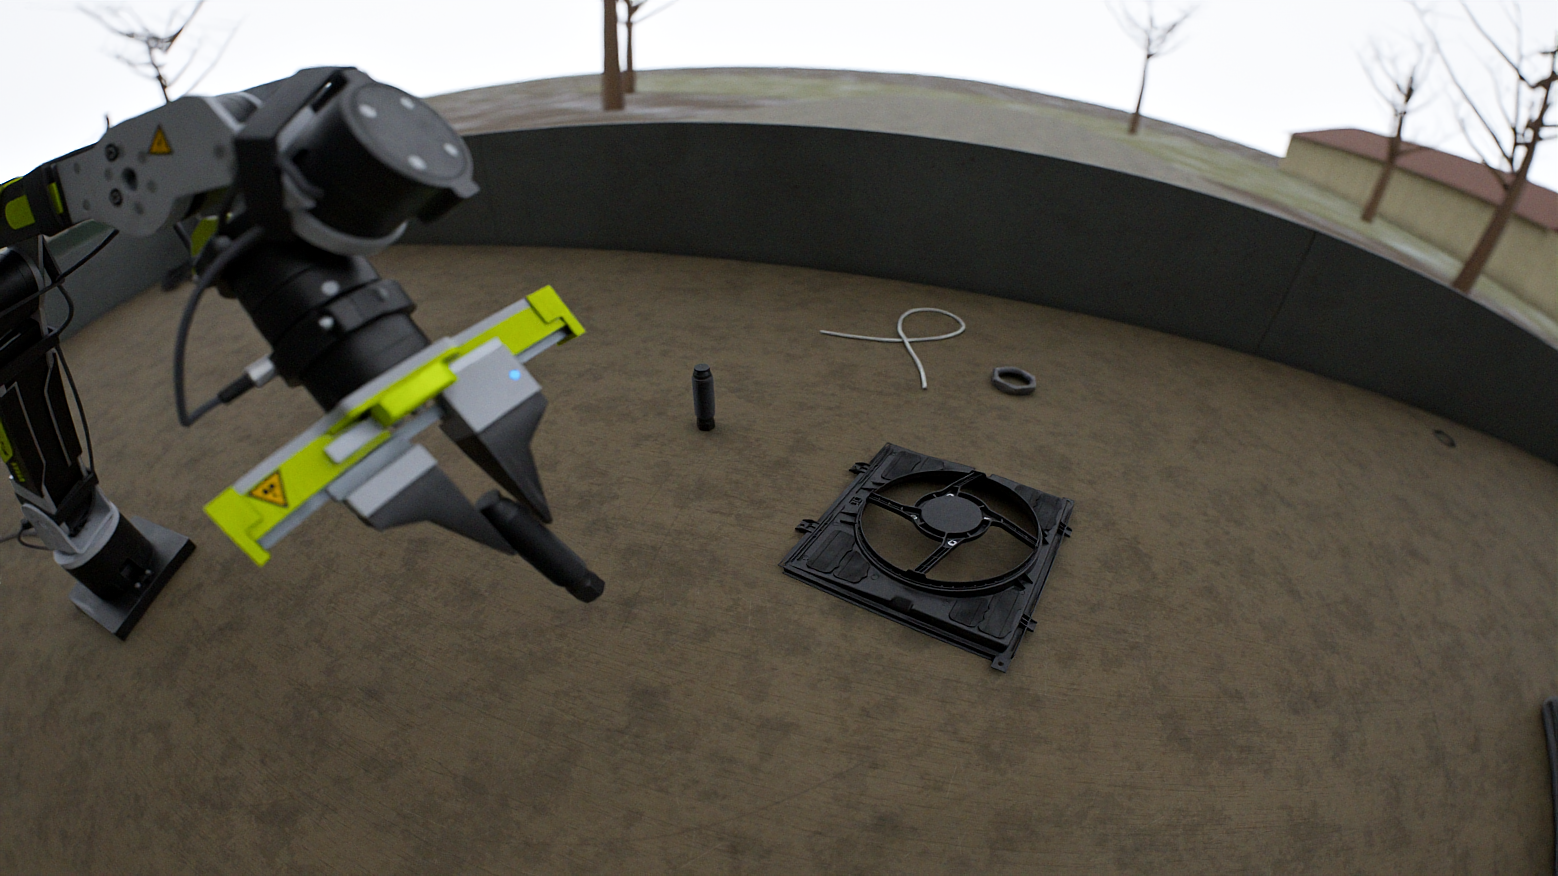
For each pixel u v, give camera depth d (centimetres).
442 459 52.0
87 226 143.7
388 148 13.5
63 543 25.6
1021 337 76.9
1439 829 18.3
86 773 18.2
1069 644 37.8
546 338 25.8
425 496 20.0
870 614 40.2
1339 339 71.0
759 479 51.4
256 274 15.1
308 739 27.7
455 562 42.0
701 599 40.8
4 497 38.8
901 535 46.5
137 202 11.1
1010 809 27.9
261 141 10.7
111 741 21.6
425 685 32.9
